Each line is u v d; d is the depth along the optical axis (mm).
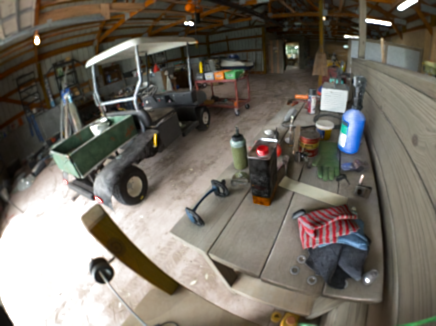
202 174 2058
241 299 857
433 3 2101
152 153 1758
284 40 11791
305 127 1061
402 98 460
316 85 6547
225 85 7310
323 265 337
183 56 8667
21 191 1318
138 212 1488
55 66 2860
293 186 627
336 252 348
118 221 1348
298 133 914
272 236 451
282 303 698
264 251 411
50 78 2944
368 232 419
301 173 693
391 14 4232
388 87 608
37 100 2636
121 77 5528
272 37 9940
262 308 800
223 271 680
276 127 1056
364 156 759
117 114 1769
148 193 1747
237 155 692
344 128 756
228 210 541
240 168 724
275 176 572
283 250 409
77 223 1199
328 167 695
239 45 9758
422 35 3034
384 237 416
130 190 1544
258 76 9208
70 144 1305
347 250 353
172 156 2444
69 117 2710
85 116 4205
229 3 3666
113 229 164
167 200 1667
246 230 473
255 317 746
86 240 1056
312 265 355
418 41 3331
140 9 2764
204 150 2559
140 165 2250
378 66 750
